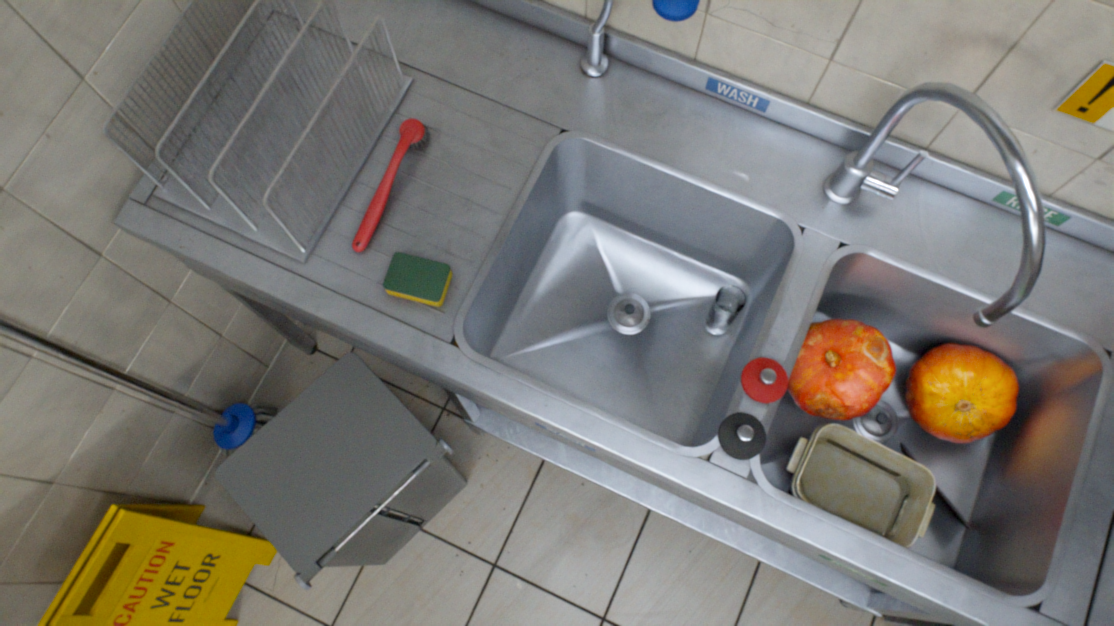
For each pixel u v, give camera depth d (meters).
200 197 1.307
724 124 1.385
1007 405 1.398
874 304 1.452
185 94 1.316
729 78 1.343
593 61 1.389
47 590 1.677
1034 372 1.410
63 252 1.328
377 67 1.419
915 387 1.436
